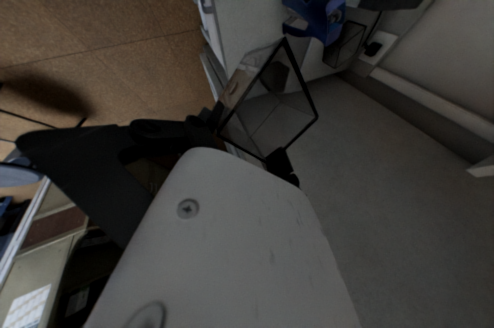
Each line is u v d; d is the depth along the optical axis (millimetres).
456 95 327
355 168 336
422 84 372
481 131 304
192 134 52
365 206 287
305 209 66
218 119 74
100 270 1075
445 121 358
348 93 502
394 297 213
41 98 775
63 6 553
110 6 598
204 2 353
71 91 802
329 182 320
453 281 220
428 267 230
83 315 900
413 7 277
